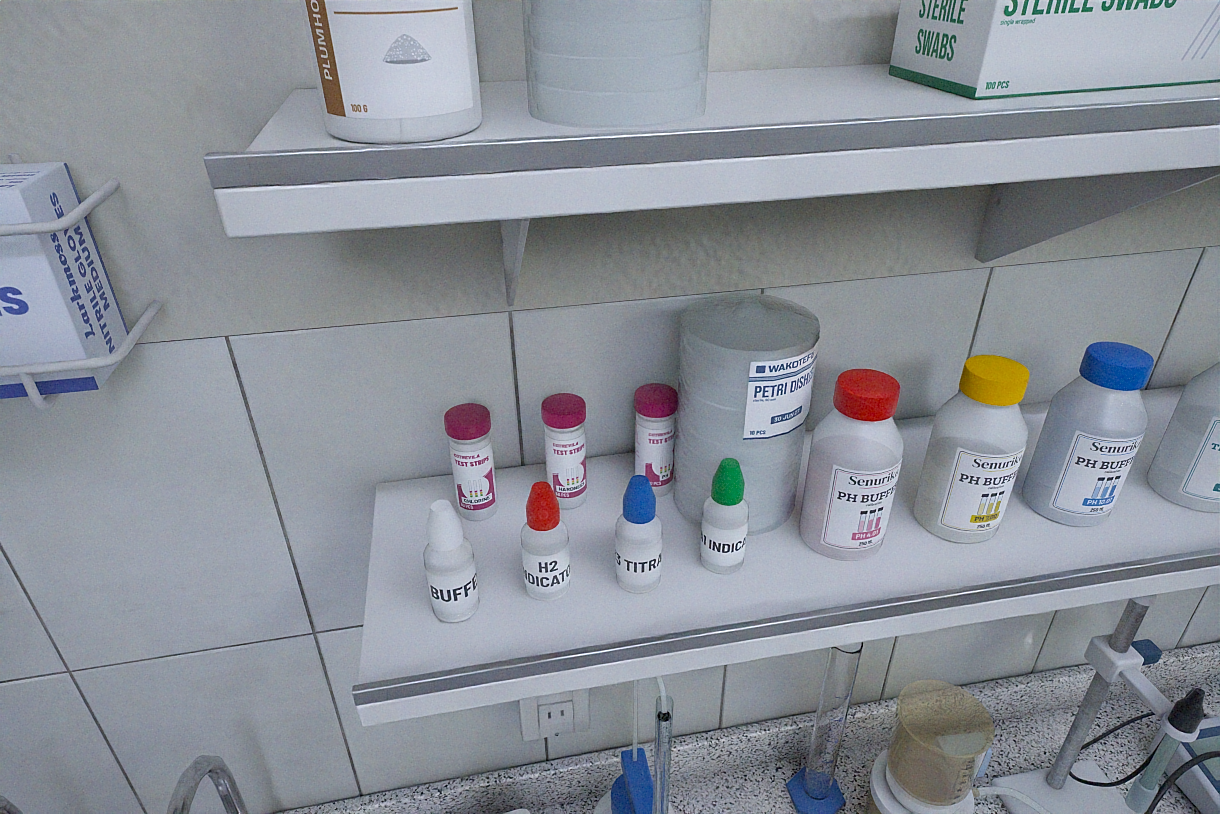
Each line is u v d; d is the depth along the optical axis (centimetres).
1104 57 43.3
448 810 85.5
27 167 45.7
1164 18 42.9
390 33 33.1
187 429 58.7
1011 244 59.6
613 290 59.6
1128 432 54.0
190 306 54.0
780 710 91.2
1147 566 53.5
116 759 74.7
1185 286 70.3
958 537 56.7
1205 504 59.4
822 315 64.4
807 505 55.7
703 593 53.0
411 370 59.7
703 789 90.3
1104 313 70.1
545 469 65.3
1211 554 54.3
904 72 48.5
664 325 62.0
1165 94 43.3
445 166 31.1
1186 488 59.6
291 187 30.4
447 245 55.3
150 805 78.6
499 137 36.9
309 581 68.2
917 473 64.4
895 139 34.2
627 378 63.9
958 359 69.6
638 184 33.0
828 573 54.6
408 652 49.0
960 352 69.2
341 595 69.7
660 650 48.4
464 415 56.1
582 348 61.6
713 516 52.1
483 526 59.2
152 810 79.0
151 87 47.0
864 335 66.3
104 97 46.8
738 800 89.2
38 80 45.8
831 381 68.1
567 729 80.0
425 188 31.3
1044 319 69.1
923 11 46.0
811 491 54.7
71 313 45.4
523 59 50.1
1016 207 58.7
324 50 34.1
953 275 64.9
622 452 67.6
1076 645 95.9
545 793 87.4
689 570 54.9
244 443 60.2
